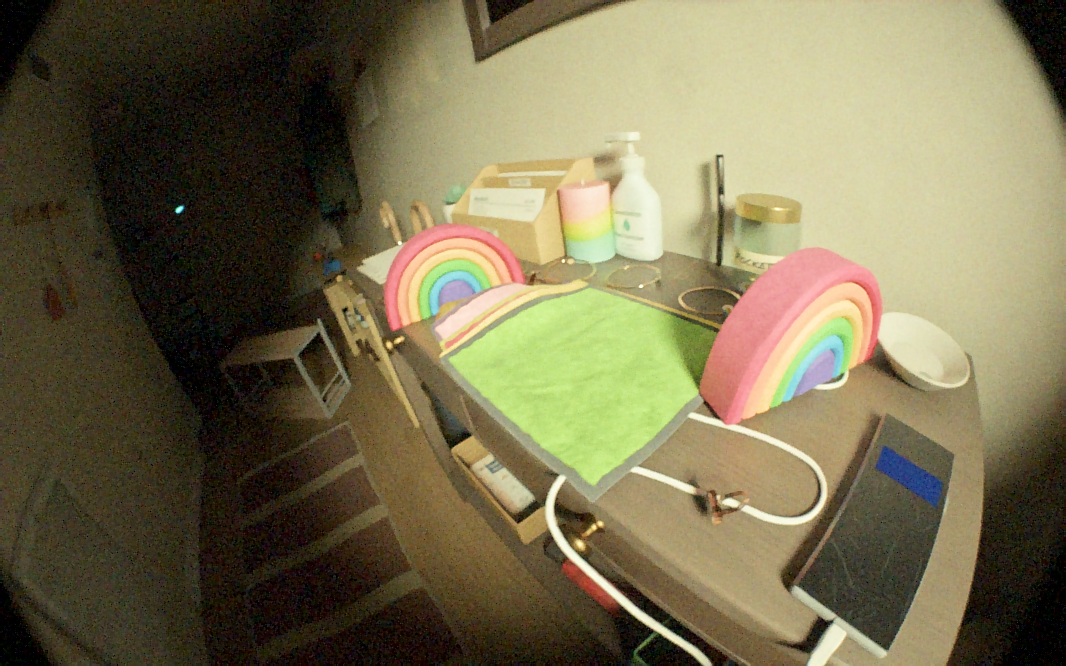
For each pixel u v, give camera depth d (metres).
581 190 0.418
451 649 0.655
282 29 1.615
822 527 0.126
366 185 1.658
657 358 0.261
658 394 0.230
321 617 0.721
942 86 0.097
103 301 0.817
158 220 2.083
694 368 0.246
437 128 0.839
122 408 0.793
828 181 0.260
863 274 0.158
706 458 0.187
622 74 0.391
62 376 0.446
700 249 0.439
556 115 0.522
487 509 0.861
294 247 3.190
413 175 1.101
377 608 0.762
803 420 0.188
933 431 0.132
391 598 0.790
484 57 0.571
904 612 0.059
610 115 0.445
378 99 1.071
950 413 0.133
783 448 0.174
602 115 0.455
